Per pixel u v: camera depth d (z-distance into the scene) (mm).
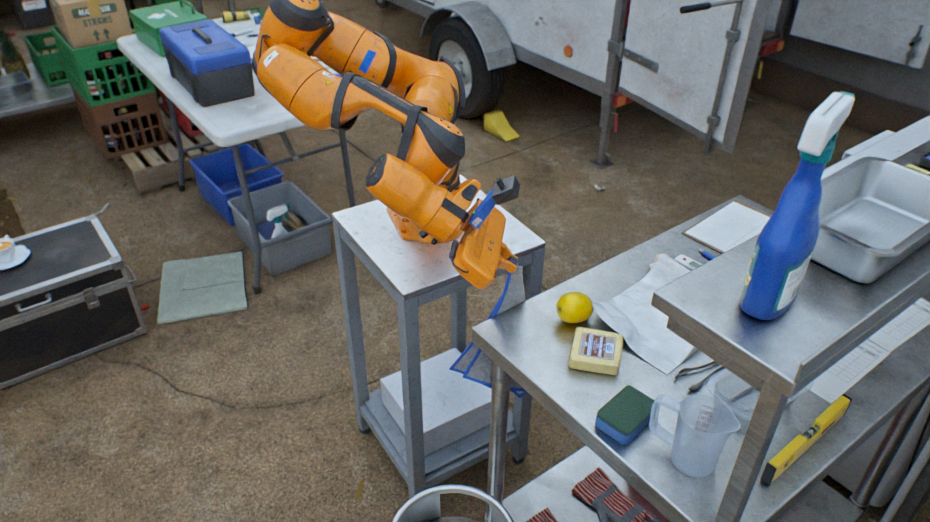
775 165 3712
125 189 3479
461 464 1992
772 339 862
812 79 4180
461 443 2035
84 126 4049
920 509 2038
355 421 2293
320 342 2595
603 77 3357
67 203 3370
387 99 1308
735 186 3532
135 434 2245
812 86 4195
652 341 1355
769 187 3526
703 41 2763
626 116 4195
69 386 2412
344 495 2067
